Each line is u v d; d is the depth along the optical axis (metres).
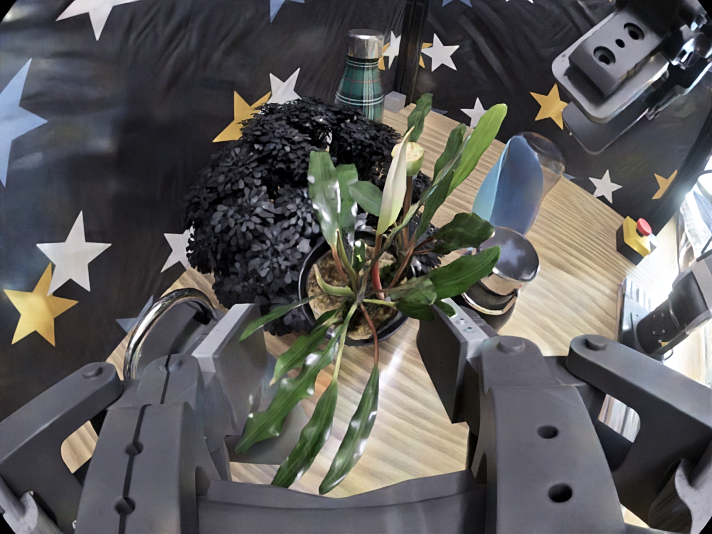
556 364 0.056
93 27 0.133
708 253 0.180
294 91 0.426
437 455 0.311
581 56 0.054
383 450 0.313
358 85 0.357
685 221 0.712
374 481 0.292
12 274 0.164
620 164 0.514
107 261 0.284
